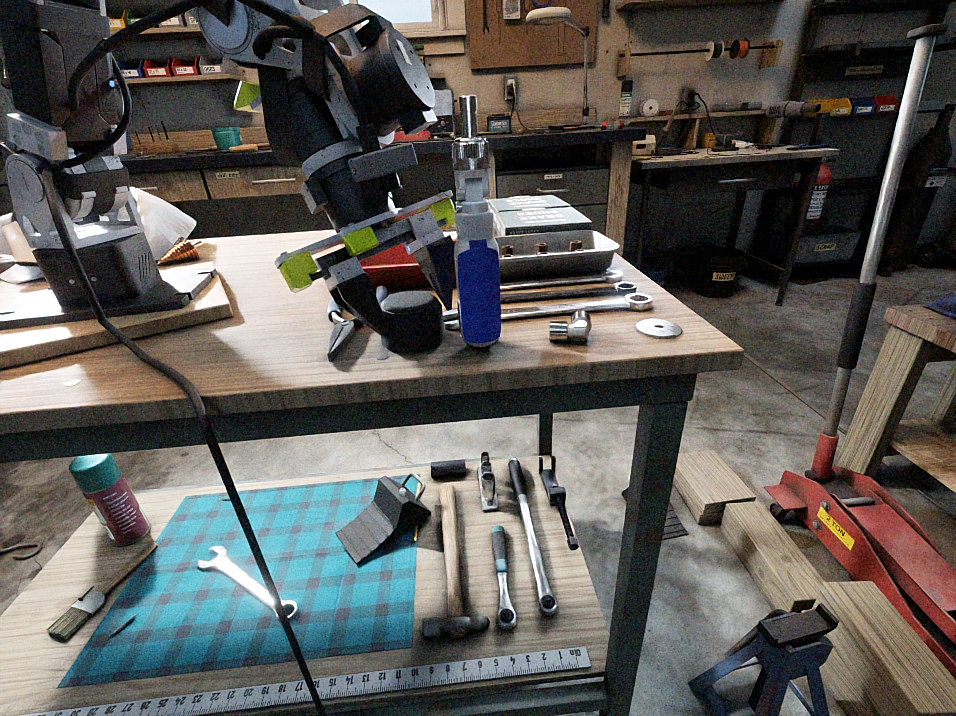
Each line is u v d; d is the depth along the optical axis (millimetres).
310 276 363
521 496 954
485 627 726
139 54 2176
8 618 800
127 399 349
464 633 720
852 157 2656
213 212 2522
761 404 1652
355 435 1617
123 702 668
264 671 698
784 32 2341
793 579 951
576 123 2249
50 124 397
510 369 359
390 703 867
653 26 2284
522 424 1622
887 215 935
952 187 2785
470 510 960
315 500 1009
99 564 890
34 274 678
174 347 430
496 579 814
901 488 1269
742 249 2862
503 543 858
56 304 483
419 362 377
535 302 483
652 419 424
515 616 736
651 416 425
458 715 645
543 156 2393
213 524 963
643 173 2102
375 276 534
